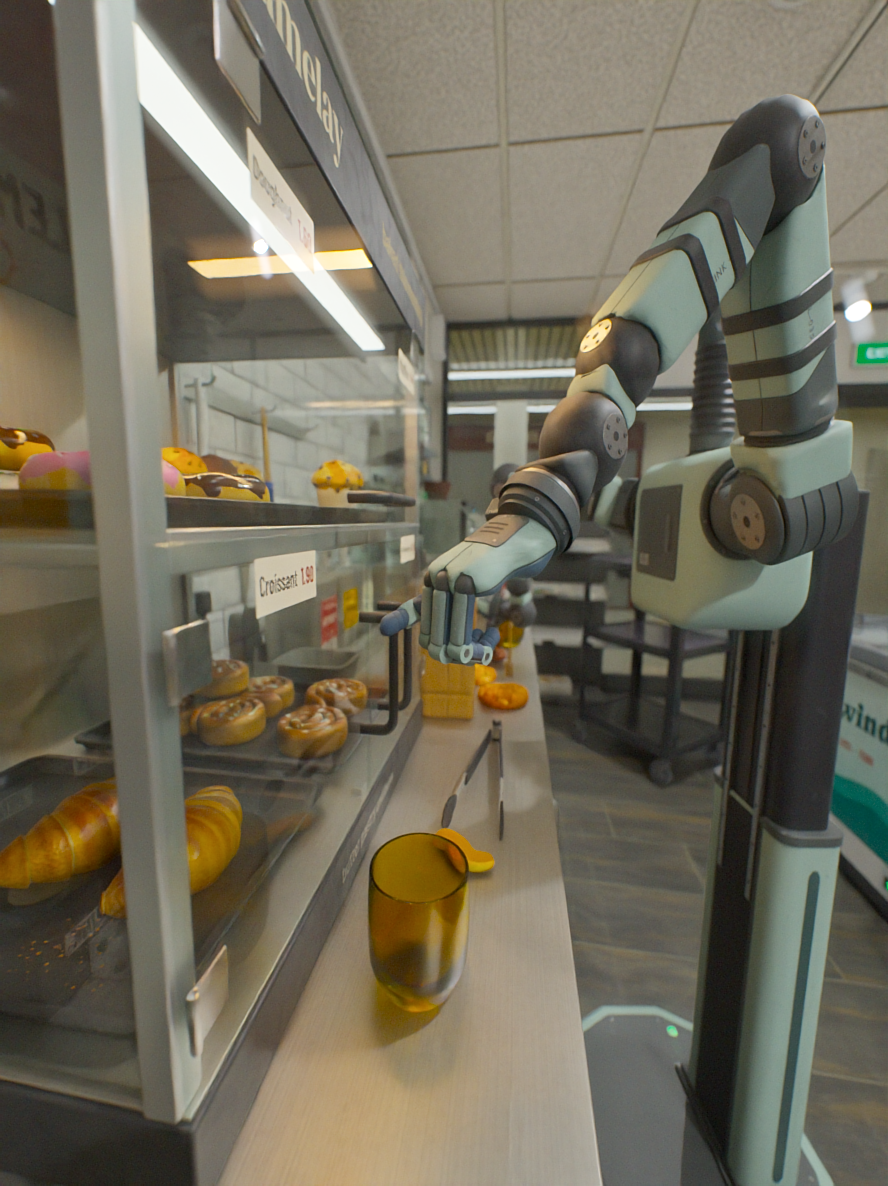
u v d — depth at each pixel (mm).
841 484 511
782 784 756
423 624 343
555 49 1642
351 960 393
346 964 390
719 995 902
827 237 444
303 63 318
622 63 1688
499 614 1264
